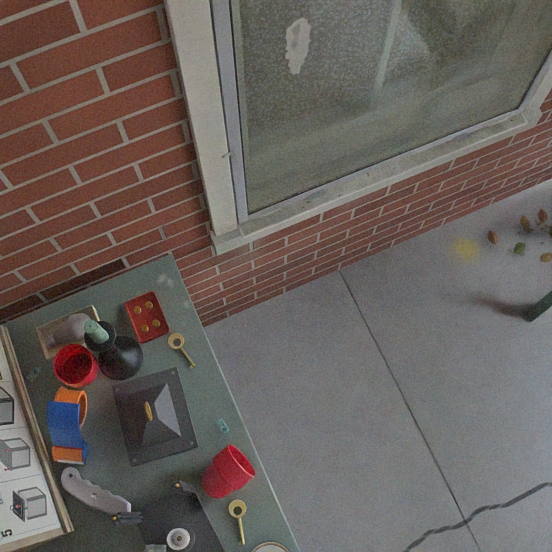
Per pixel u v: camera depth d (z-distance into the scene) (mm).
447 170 1839
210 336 2159
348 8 1956
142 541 1237
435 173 1820
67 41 822
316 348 2151
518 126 1630
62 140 998
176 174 1238
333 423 2069
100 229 1297
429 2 1724
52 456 1288
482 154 1844
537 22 1383
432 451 2043
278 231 1708
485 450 2045
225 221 1464
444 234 2295
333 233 1900
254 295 2096
